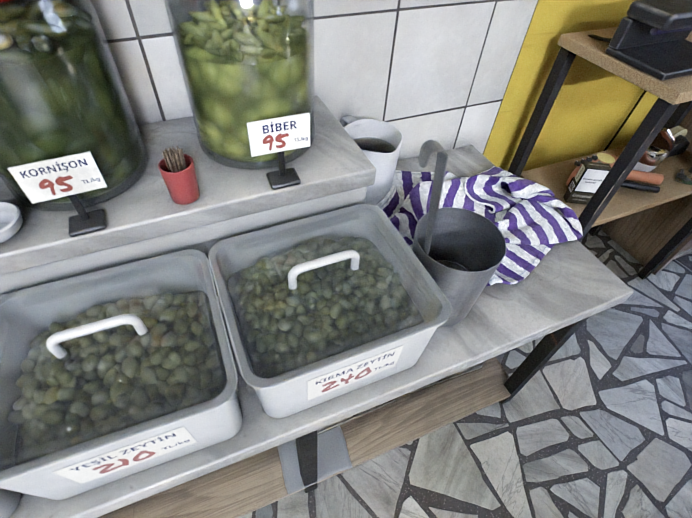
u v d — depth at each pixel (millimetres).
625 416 1009
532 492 887
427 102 789
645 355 1129
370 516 849
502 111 891
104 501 427
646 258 1345
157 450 412
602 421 999
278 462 854
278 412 469
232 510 791
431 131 849
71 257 457
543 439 966
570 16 773
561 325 612
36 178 395
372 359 453
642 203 932
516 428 983
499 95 849
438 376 548
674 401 1039
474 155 893
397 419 923
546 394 1043
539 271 668
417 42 686
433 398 959
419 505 866
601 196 778
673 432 984
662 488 898
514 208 741
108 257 482
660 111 640
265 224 545
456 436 966
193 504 795
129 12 501
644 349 1143
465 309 559
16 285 460
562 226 722
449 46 716
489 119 890
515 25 737
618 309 1236
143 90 573
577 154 1134
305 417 496
